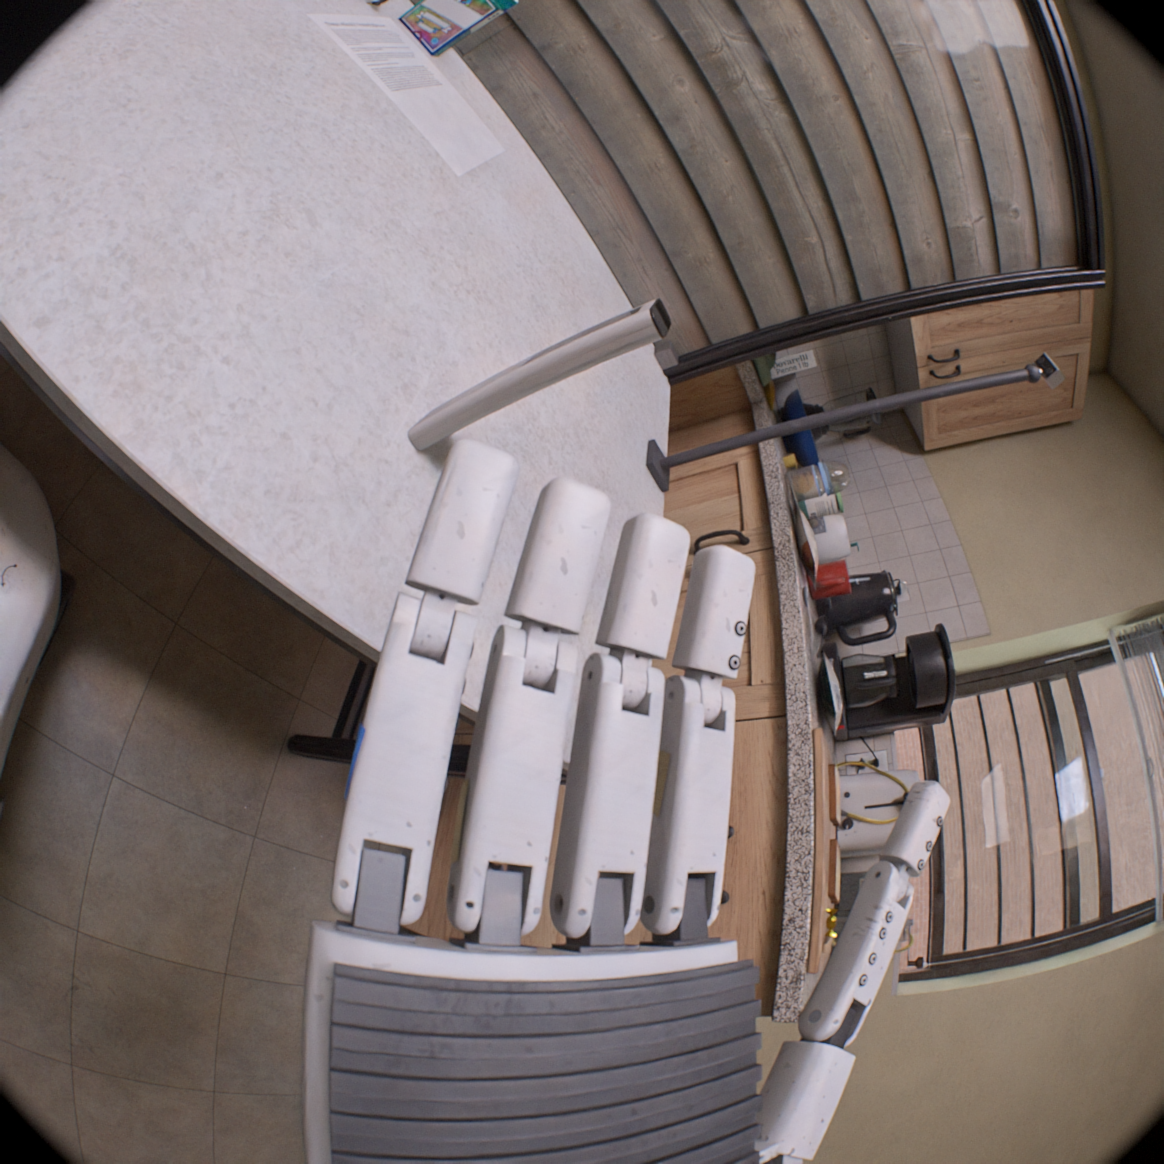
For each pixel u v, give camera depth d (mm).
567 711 84
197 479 167
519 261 465
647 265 733
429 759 70
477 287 386
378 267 280
